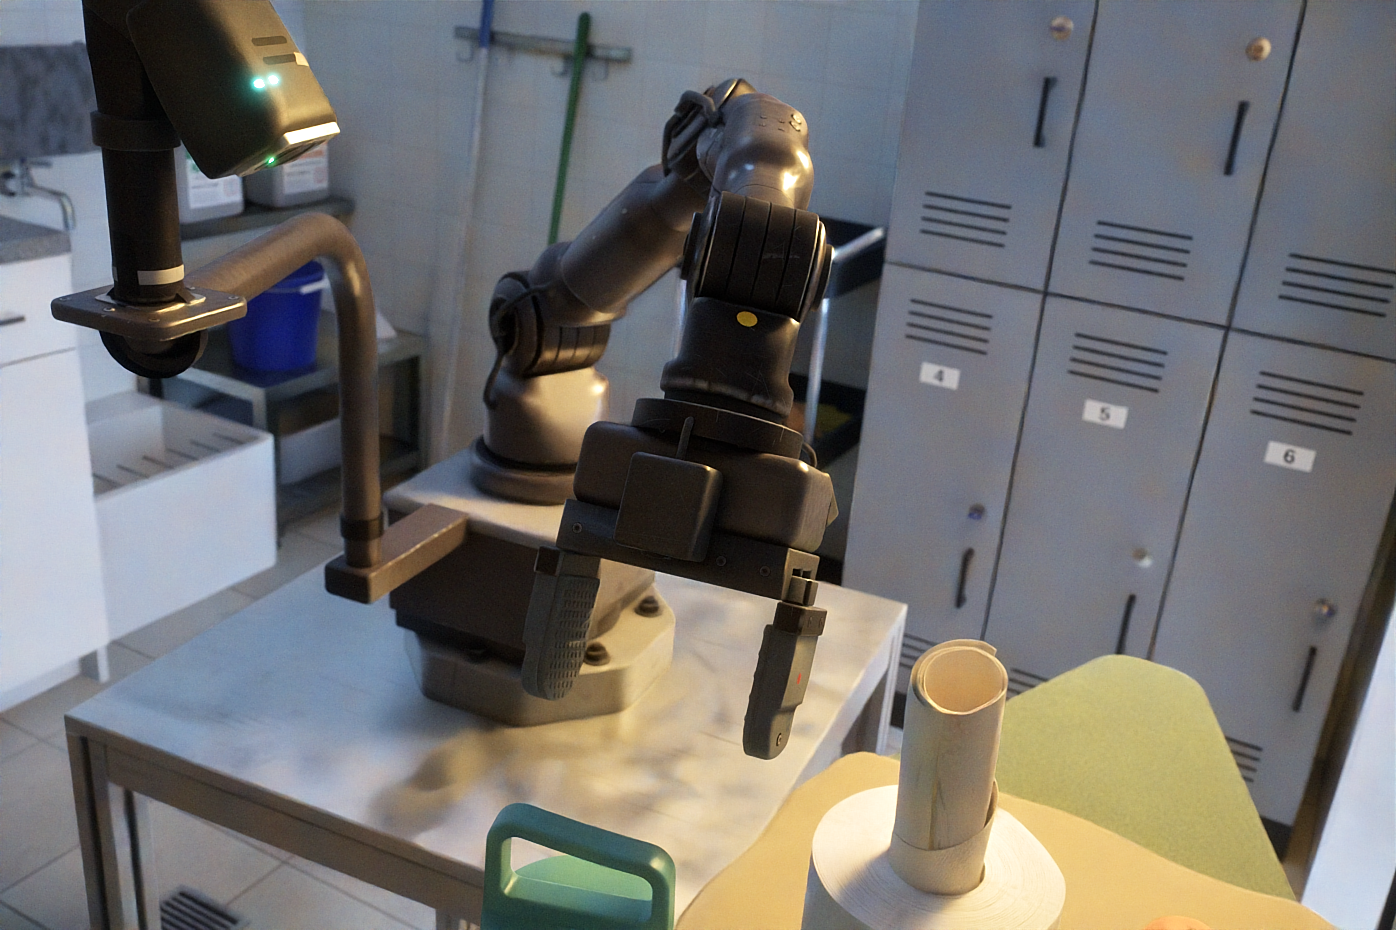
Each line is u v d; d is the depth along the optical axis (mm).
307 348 3089
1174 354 2113
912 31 2613
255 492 2920
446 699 1076
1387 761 2056
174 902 1988
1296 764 2219
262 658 1121
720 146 699
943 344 2296
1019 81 2102
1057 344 2200
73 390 2289
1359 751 2073
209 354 3130
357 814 938
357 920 1992
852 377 2906
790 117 684
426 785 976
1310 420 2044
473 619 1055
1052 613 2351
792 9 2719
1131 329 2134
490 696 1056
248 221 3128
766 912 819
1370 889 2131
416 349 3379
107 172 534
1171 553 2213
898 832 644
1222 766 1020
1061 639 2358
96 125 525
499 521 1014
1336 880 2154
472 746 1027
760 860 864
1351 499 2049
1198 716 1087
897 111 2676
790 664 483
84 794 1043
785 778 1024
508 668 1055
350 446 887
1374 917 2142
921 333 2311
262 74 502
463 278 3196
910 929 613
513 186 3191
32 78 2659
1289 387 2044
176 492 2717
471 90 3166
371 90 3313
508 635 1046
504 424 1043
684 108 789
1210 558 2184
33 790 2211
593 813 962
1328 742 2639
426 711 1067
